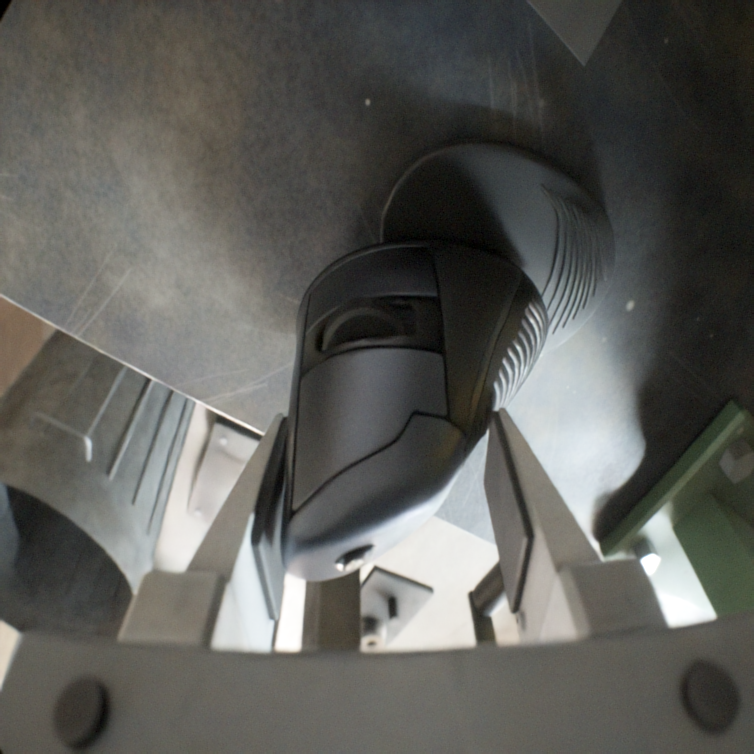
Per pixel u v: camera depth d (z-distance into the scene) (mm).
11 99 99
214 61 104
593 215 127
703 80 113
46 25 92
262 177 119
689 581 230
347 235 129
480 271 111
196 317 138
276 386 154
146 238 124
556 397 167
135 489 787
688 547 191
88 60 99
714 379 170
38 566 888
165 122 109
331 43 104
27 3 88
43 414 651
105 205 118
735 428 171
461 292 105
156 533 869
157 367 146
